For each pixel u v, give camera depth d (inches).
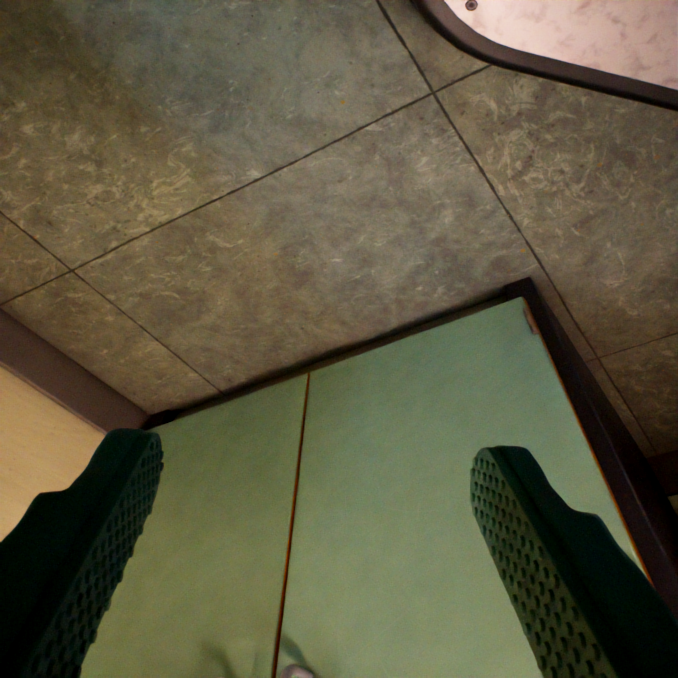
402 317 38.07
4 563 4.06
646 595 4.21
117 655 26.60
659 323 37.95
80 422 39.57
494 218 33.24
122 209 33.36
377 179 31.85
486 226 33.59
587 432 24.98
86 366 41.57
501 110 29.30
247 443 34.59
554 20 17.86
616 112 29.25
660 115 29.30
